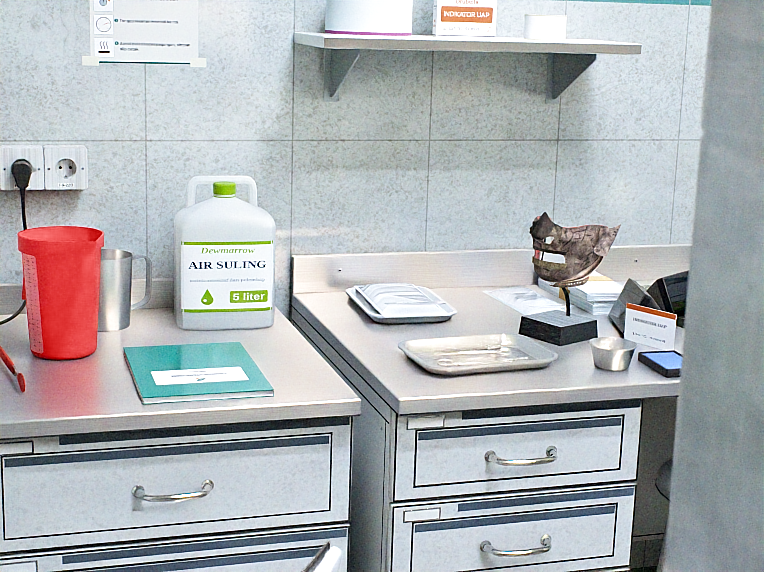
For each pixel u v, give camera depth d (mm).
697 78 2883
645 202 2913
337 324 2443
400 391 2038
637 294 2438
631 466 2192
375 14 2417
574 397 2094
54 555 1993
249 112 2598
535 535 2165
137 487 2006
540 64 2763
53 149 2460
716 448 469
